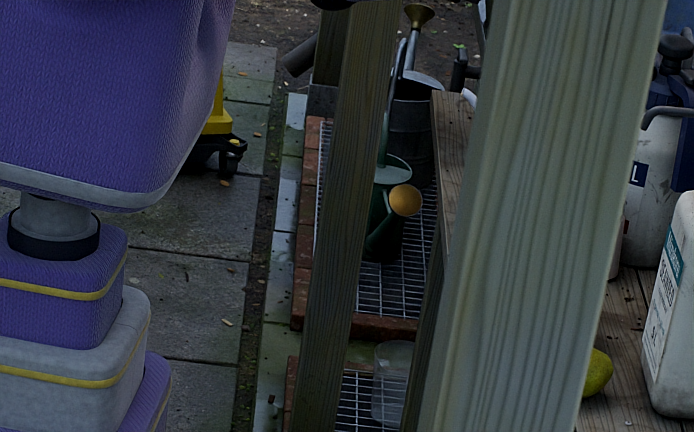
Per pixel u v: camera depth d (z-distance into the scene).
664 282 2.054
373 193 4.128
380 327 3.926
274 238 4.331
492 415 0.989
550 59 0.904
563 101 0.914
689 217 1.995
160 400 2.744
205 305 3.995
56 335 2.573
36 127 2.319
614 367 2.148
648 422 2.042
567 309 0.962
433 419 0.997
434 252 2.937
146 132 2.311
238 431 3.560
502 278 0.955
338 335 3.111
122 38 2.256
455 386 0.982
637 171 2.346
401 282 4.137
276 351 3.846
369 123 2.950
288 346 3.872
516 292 0.958
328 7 2.684
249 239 4.320
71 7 2.260
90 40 2.262
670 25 3.601
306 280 4.066
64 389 2.562
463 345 0.972
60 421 2.584
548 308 0.962
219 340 3.864
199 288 4.063
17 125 2.322
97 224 2.617
